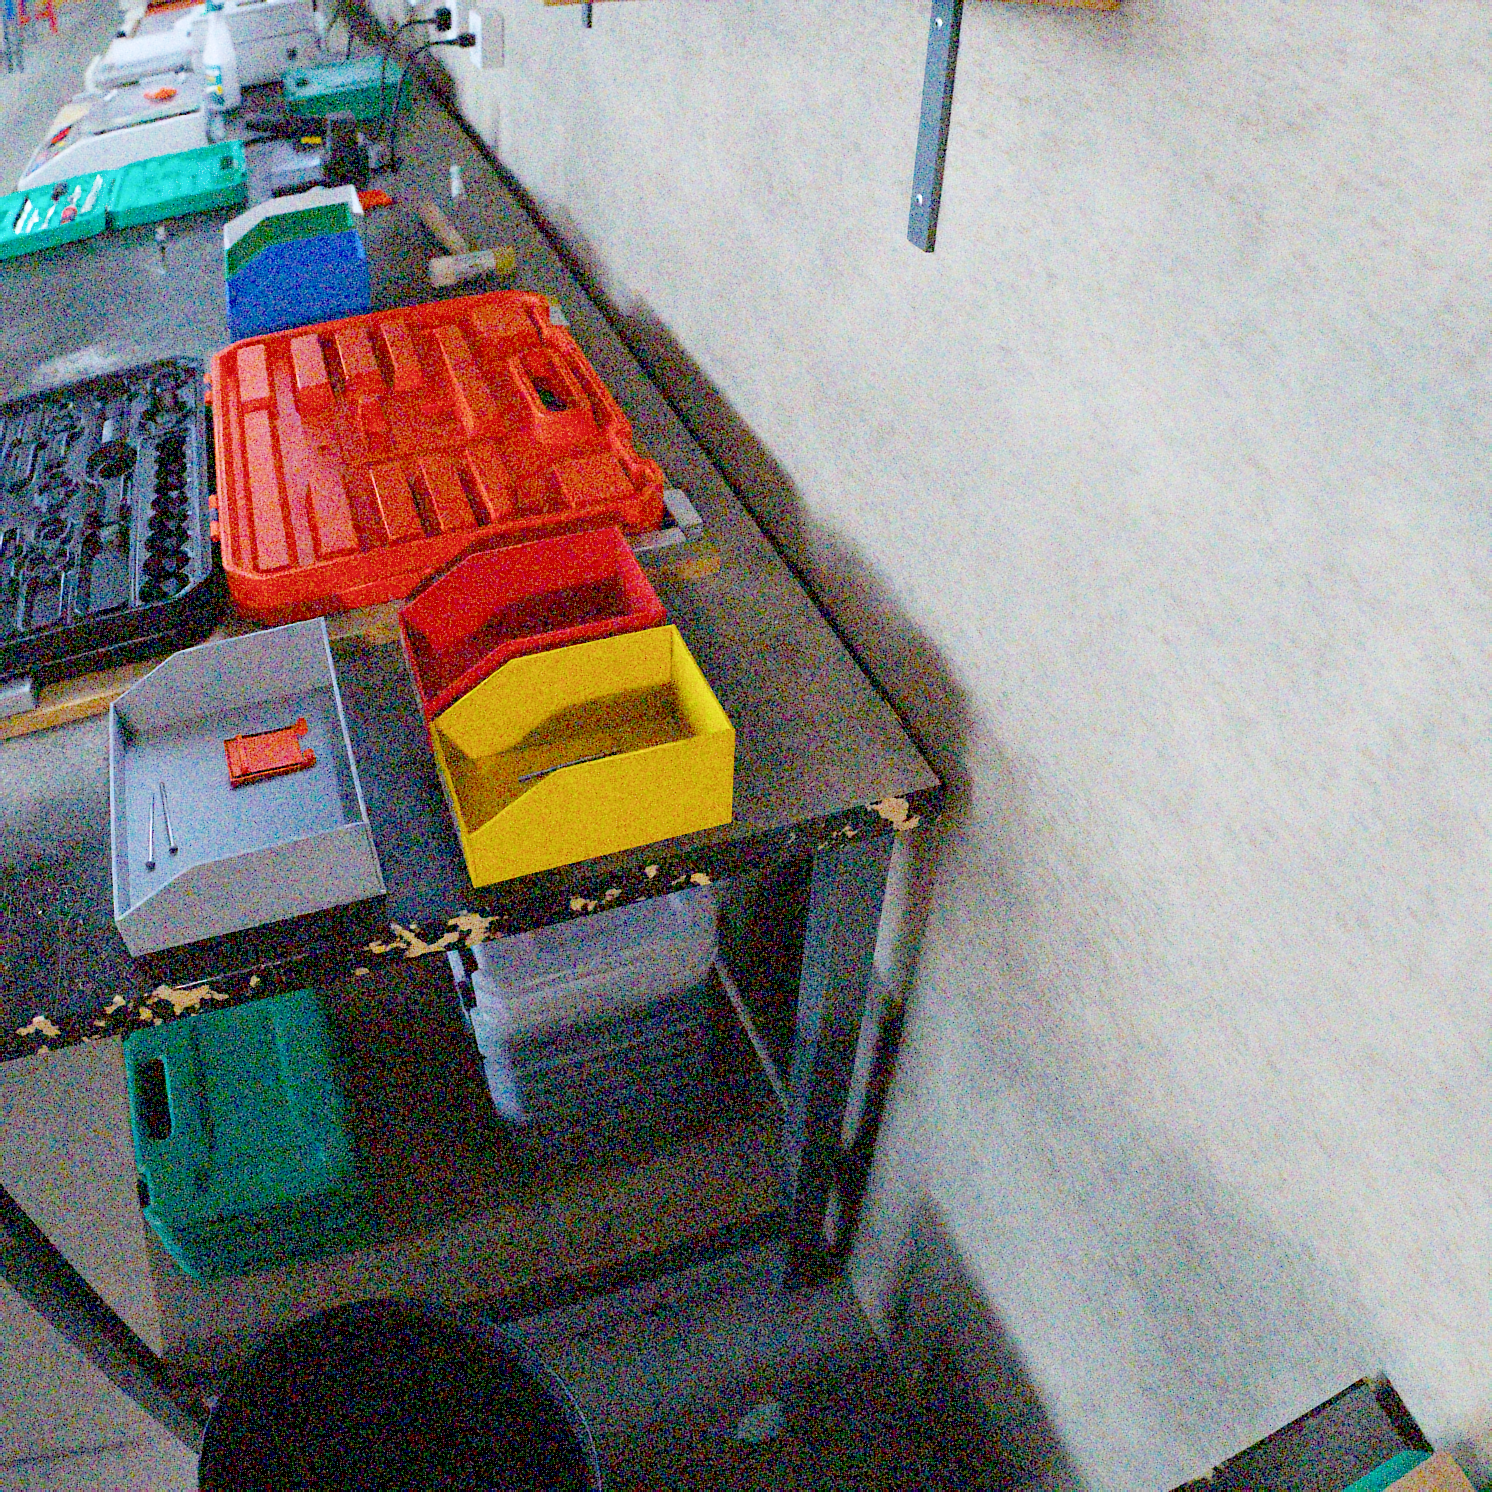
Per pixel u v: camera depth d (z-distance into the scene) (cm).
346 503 91.6
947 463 75.4
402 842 74.9
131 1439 113.4
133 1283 127.5
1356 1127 53.2
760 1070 132.4
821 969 94.4
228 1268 107.8
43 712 79.0
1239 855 58.0
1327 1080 54.7
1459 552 41.2
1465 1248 47.0
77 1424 113.3
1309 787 52.3
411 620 85.1
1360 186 40.2
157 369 109.0
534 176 155.8
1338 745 49.9
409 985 136.9
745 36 85.3
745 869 78.5
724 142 94.3
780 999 135.8
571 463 96.7
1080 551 64.7
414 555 87.5
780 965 132.7
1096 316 57.8
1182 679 59.2
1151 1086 69.8
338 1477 101.1
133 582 83.6
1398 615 45.0
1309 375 46.0
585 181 133.7
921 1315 117.1
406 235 148.7
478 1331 90.7
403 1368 97.7
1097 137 53.4
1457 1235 47.5
